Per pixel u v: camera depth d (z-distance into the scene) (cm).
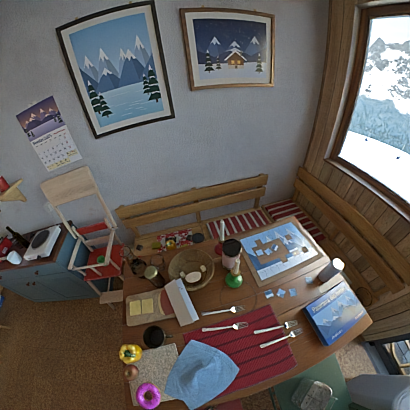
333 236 105.7
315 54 63.9
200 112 83.8
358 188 78.5
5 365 69.7
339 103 72.1
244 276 75.0
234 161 112.2
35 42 34.6
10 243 93.4
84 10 33.6
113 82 61.2
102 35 44.2
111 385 79.6
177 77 68.0
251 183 123.8
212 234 128.9
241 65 67.3
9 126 54.5
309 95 84.2
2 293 136.6
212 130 93.0
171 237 133.6
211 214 145.4
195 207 128.1
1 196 60.7
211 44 57.9
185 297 65.6
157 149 93.8
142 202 113.9
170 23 48.2
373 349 66.5
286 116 93.9
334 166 93.8
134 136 84.7
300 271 71.1
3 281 88.3
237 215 141.7
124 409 66.1
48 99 55.5
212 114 85.9
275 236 89.4
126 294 73.7
